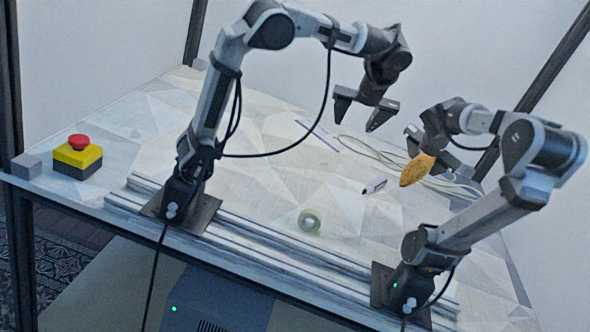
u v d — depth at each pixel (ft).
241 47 2.033
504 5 4.041
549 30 4.069
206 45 4.867
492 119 2.060
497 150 4.678
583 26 3.907
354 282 2.755
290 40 2.028
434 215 3.877
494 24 4.141
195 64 4.883
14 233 2.894
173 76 4.547
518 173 1.764
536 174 1.772
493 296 3.131
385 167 4.396
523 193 1.762
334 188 3.686
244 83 5.009
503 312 3.011
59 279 4.977
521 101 4.411
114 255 4.652
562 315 2.842
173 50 4.519
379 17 4.327
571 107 3.693
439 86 4.554
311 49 4.639
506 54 4.256
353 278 2.784
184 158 2.298
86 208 2.546
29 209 2.831
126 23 3.389
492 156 4.725
